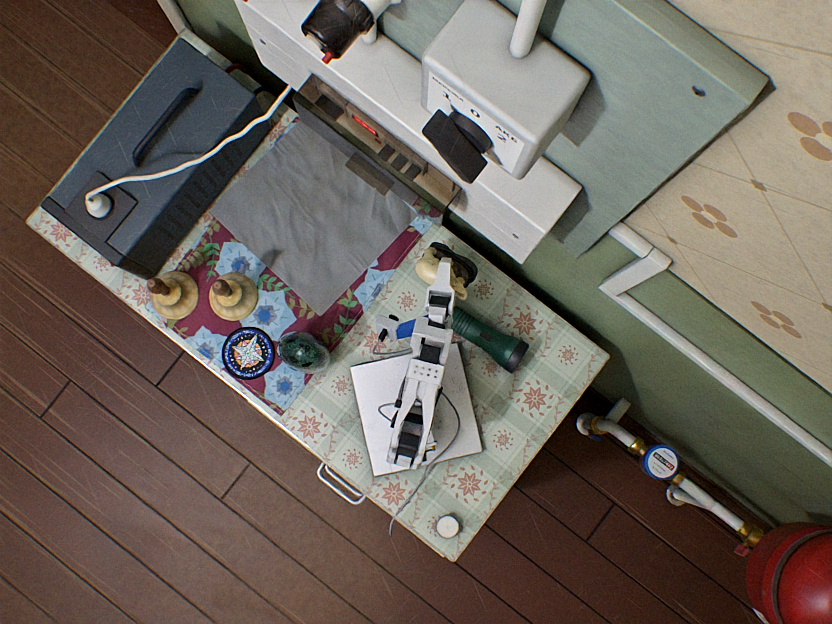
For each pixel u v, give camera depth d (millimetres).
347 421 1738
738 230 908
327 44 874
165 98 1582
